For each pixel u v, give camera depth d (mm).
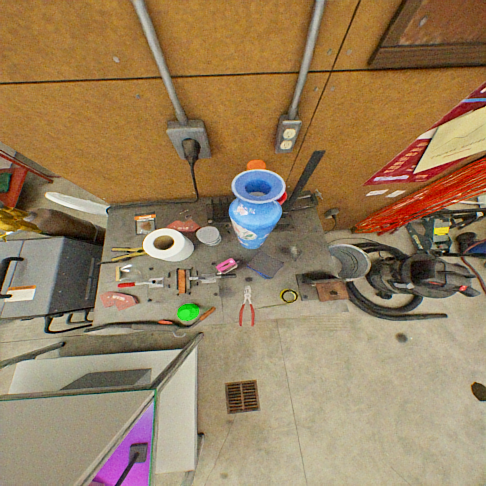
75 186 1769
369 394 1207
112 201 778
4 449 402
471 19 291
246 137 496
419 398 1202
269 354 1282
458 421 1162
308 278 573
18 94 345
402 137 548
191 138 438
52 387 1010
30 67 307
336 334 1333
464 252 1498
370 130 509
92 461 362
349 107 433
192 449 926
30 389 1006
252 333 1328
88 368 1044
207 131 466
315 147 558
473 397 1208
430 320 1375
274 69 341
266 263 618
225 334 1324
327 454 1098
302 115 443
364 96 409
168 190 729
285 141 480
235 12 265
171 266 642
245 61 325
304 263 660
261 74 349
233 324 1348
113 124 424
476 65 369
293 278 640
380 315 1331
